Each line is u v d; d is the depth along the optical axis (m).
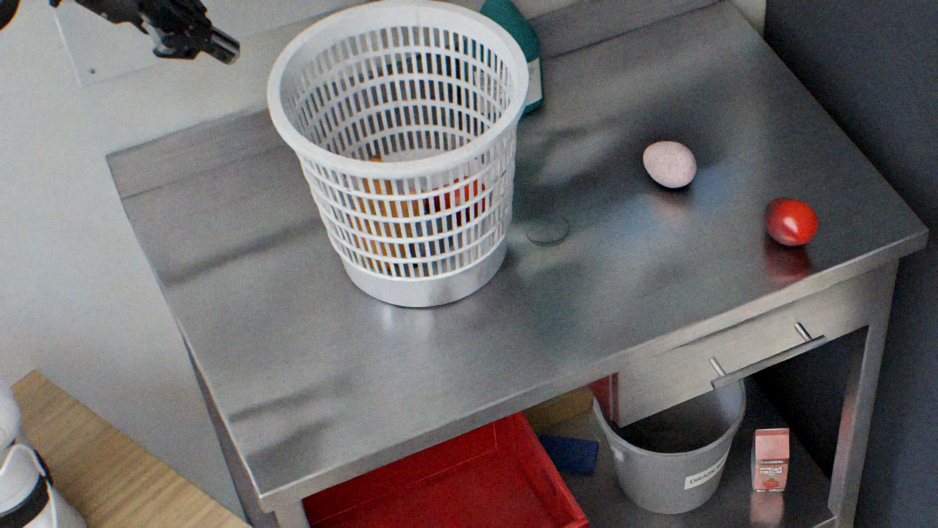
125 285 2.247
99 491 2.025
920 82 2.130
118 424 2.432
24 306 2.186
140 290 2.266
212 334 1.973
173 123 2.093
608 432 2.495
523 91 1.849
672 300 2.023
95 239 2.165
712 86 2.272
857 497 2.621
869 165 2.181
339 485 2.542
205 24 1.756
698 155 2.185
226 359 1.949
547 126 2.214
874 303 2.192
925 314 2.362
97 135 2.049
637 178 2.156
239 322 1.986
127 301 2.269
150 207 2.103
